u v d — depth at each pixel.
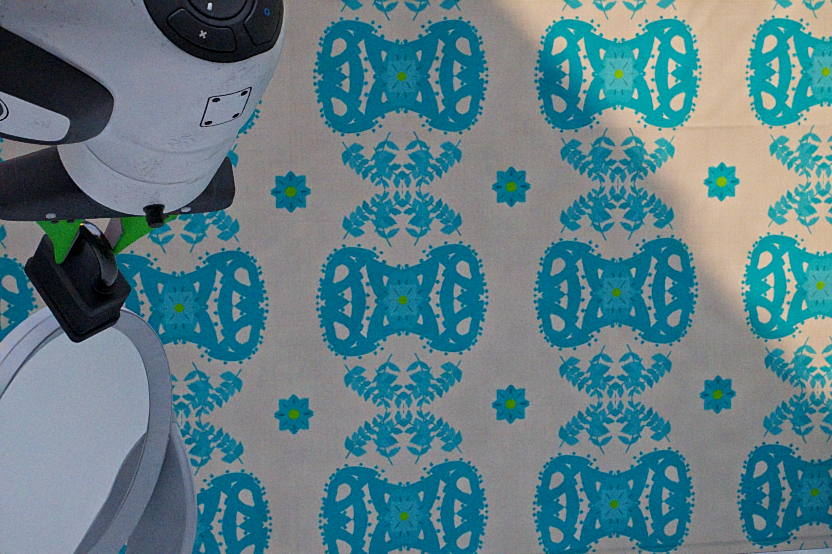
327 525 1.562
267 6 0.850
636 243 1.582
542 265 1.568
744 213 1.598
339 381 1.547
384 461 1.564
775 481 1.638
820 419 1.638
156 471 1.344
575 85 1.552
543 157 1.555
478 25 1.529
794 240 1.610
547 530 1.601
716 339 1.608
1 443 1.192
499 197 1.553
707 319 1.604
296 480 1.551
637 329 1.593
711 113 1.579
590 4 1.545
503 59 1.537
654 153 1.574
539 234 1.564
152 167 0.925
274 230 1.519
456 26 1.525
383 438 1.561
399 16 1.515
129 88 0.856
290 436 1.545
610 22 1.551
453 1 1.522
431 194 1.541
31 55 0.841
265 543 1.553
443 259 1.550
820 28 1.588
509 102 1.543
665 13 1.559
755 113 1.587
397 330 1.551
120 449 1.312
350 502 1.563
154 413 1.333
